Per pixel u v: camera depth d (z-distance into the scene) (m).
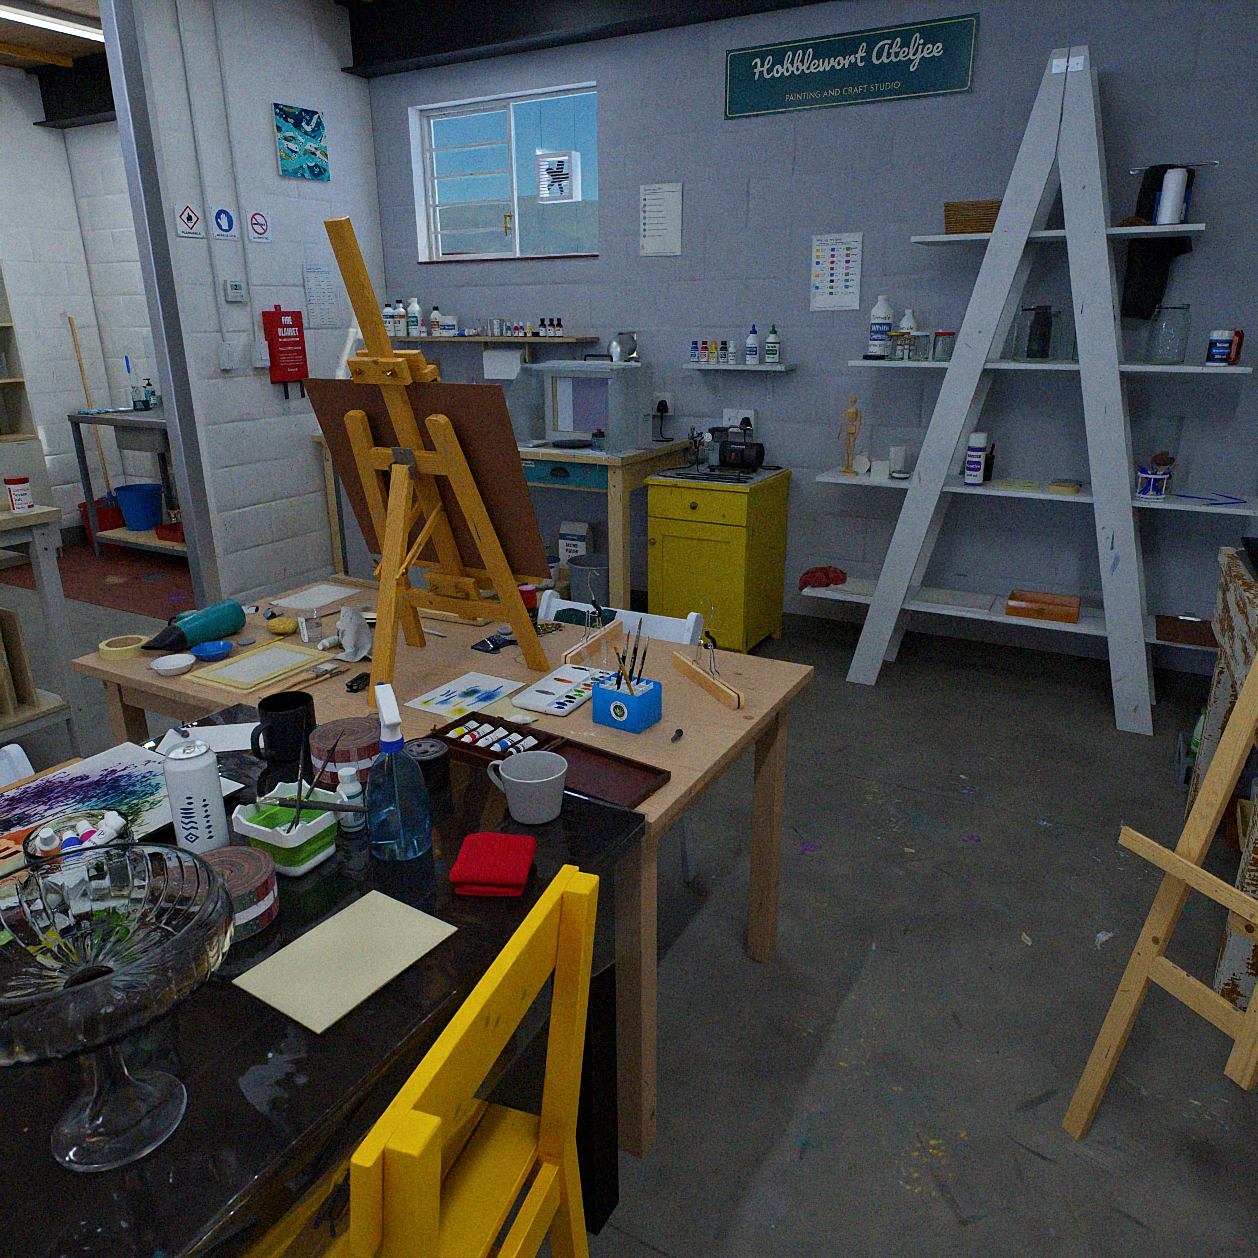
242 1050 0.971
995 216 3.272
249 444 4.477
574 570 4.301
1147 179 3.267
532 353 4.757
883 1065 1.942
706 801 2.991
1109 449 3.225
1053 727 3.493
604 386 4.218
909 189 3.698
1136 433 3.552
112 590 5.348
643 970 1.601
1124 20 3.222
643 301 4.383
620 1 3.936
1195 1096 1.859
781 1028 2.044
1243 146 3.160
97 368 6.418
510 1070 1.938
